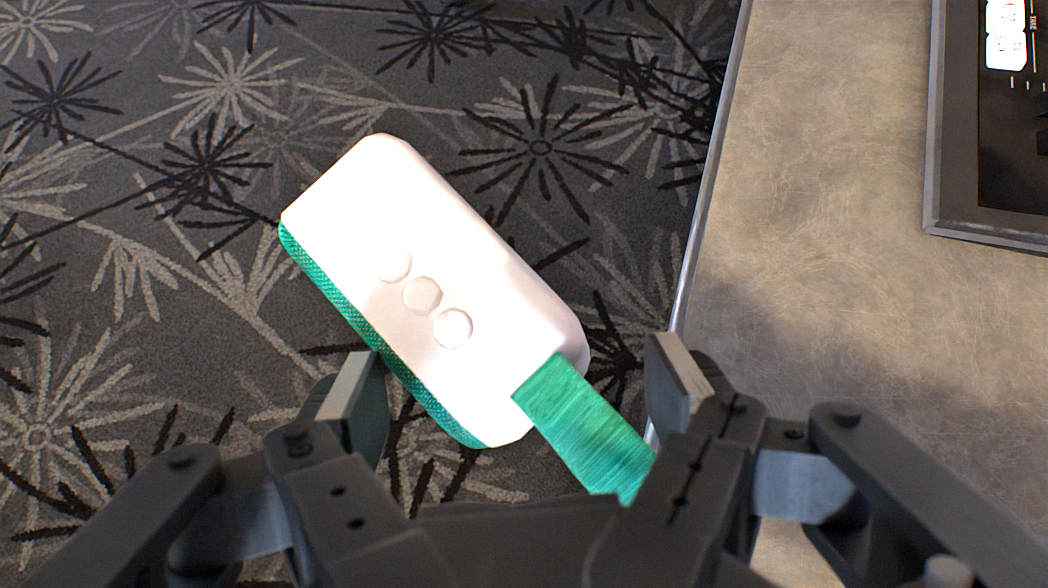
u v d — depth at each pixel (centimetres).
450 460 104.7
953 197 31.8
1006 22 35.6
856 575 11.2
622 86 138.0
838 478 12.0
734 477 9.8
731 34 142.8
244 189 131.9
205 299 120.9
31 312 122.0
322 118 139.1
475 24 149.1
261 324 117.8
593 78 139.5
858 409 12.1
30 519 104.6
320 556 8.6
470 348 16.3
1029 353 29.7
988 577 8.3
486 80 141.1
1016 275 31.5
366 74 144.2
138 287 123.0
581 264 119.3
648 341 16.7
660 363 15.4
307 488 10.1
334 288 17.1
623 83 138.3
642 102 135.7
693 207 123.3
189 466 11.8
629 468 14.6
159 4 159.1
